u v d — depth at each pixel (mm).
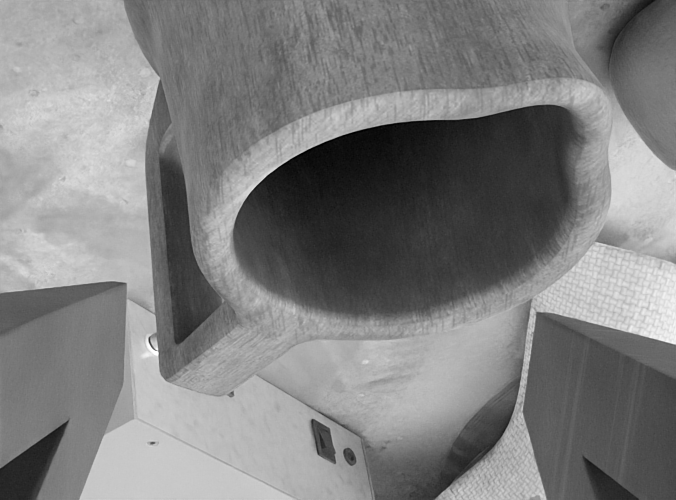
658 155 530
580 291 627
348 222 389
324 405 728
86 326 107
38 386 95
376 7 300
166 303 389
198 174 314
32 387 93
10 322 90
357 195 397
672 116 502
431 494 836
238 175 300
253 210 370
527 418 121
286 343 364
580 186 318
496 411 758
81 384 107
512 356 719
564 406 111
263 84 300
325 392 717
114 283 118
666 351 100
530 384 121
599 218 330
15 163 535
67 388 103
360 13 299
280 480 656
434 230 382
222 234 318
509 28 298
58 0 473
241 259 339
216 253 324
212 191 306
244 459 636
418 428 766
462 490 720
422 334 369
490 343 704
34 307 98
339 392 719
